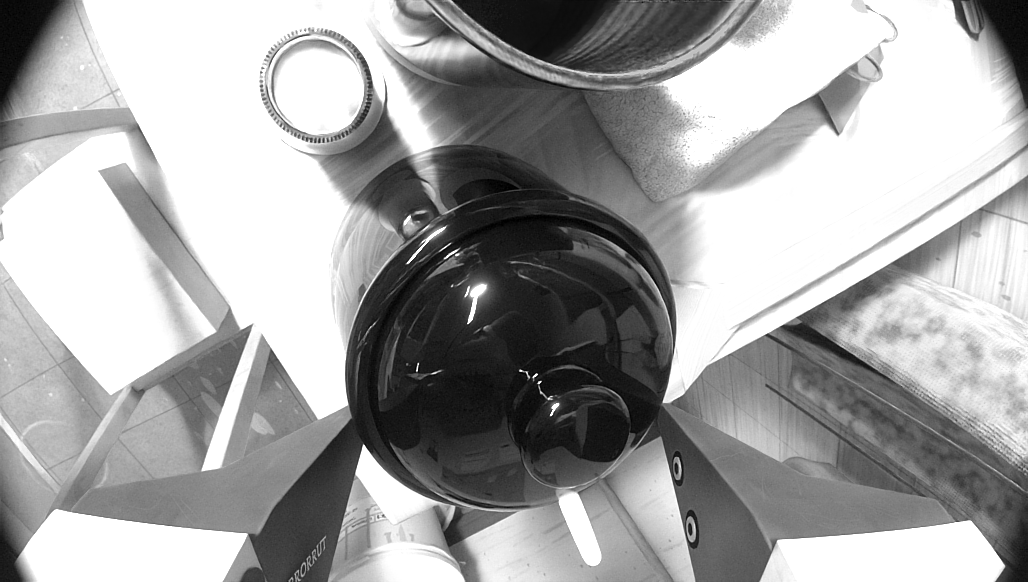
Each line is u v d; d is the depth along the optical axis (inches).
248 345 26.43
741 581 3.14
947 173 10.55
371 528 36.66
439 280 3.85
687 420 4.67
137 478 40.91
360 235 5.33
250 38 5.84
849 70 7.91
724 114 7.26
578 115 7.67
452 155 5.90
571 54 5.07
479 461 4.18
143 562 2.47
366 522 37.31
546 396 3.67
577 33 5.51
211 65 5.80
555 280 3.85
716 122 7.39
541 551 48.03
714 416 49.80
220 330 30.53
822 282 11.06
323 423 4.47
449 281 3.81
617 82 3.26
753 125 7.37
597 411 3.67
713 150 7.81
